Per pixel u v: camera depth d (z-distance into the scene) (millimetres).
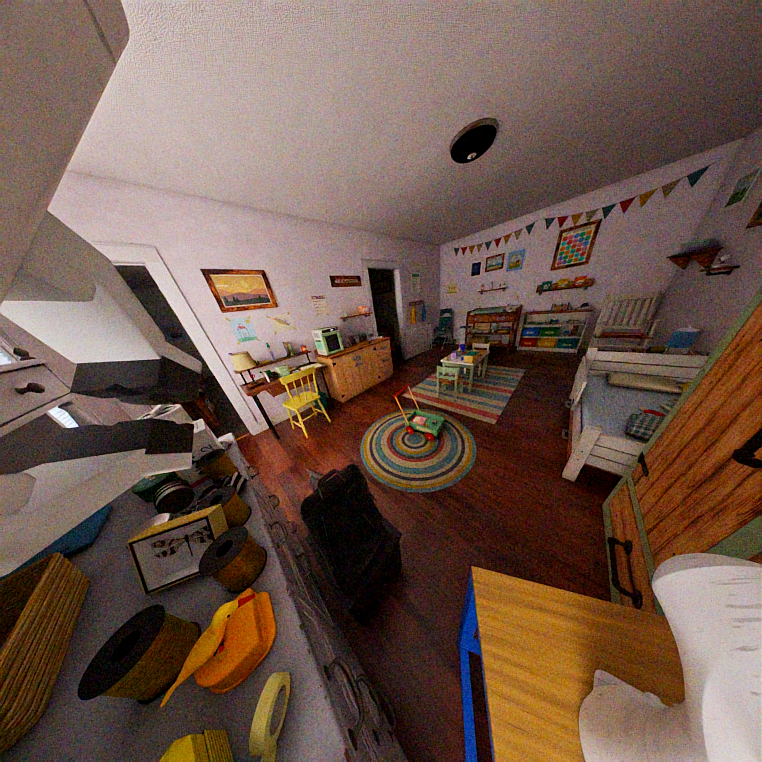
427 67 999
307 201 2013
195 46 801
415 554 1086
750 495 463
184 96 964
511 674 312
